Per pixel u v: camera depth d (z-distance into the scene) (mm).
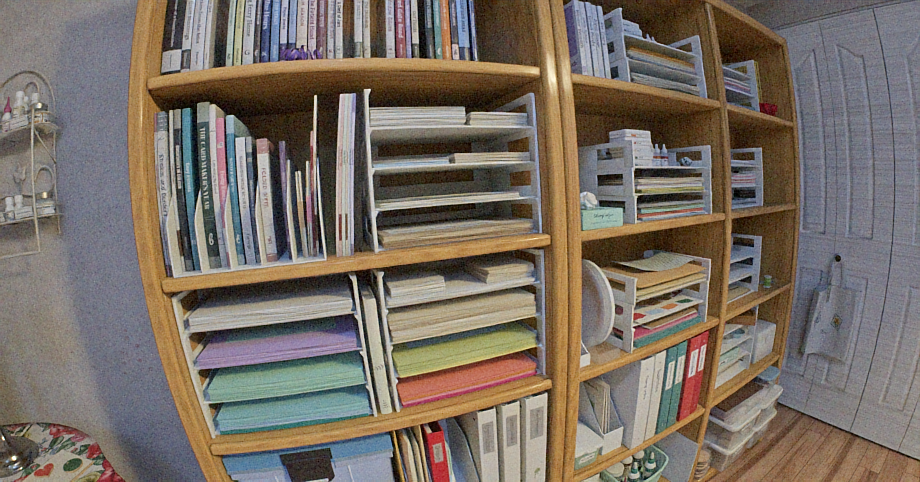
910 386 849
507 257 856
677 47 1012
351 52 679
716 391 1120
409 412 680
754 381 1275
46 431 494
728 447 1108
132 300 701
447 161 690
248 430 579
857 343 1137
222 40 583
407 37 636
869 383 1052
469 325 721
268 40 549
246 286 750
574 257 742
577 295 755
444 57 669
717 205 981
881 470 810
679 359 957
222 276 519
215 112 526
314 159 598
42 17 485
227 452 534
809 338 1322
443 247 655
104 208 654
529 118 746
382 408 673
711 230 1011
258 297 658
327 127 829
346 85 646
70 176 603
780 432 1327
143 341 717
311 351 617
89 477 421
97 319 660
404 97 788
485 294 801
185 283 495
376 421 652
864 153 1068
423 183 929
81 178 618
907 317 903
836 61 1097
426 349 748
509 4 756
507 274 753
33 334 570
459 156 697
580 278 754
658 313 925
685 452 1106
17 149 516
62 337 614
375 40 843
